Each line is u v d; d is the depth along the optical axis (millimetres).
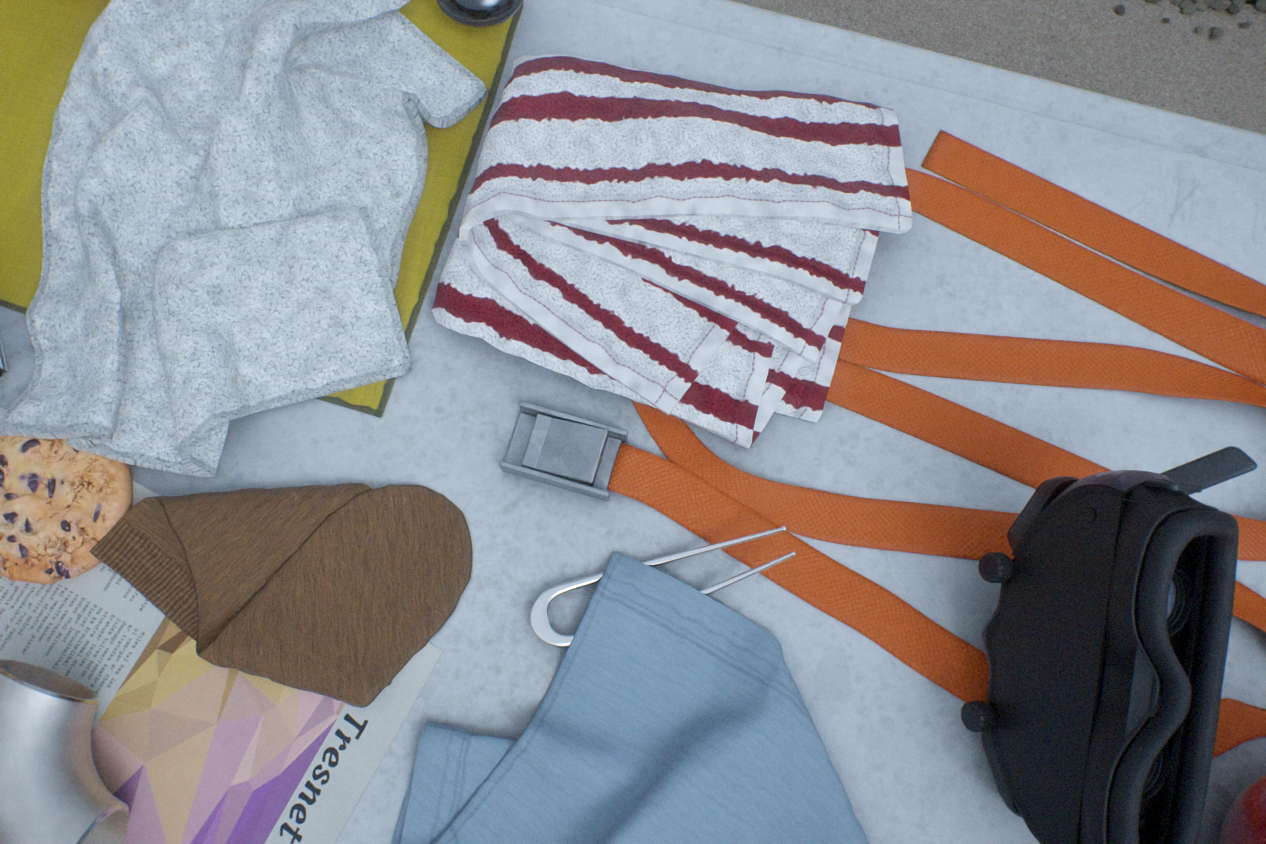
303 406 504
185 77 541
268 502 478
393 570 481
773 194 497
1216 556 389
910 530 490
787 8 1416
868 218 503
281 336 500
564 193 497
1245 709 470
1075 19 1416
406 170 529
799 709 456
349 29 550
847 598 482
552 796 453
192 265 481
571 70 509
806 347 495
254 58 483
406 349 506
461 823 452
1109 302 519
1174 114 548
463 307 496
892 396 506
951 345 513
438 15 558
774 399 494
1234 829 423
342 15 516
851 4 1419
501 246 499
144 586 479
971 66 553
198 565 469
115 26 513
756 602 481
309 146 528
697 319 495
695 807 441
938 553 487
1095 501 406
